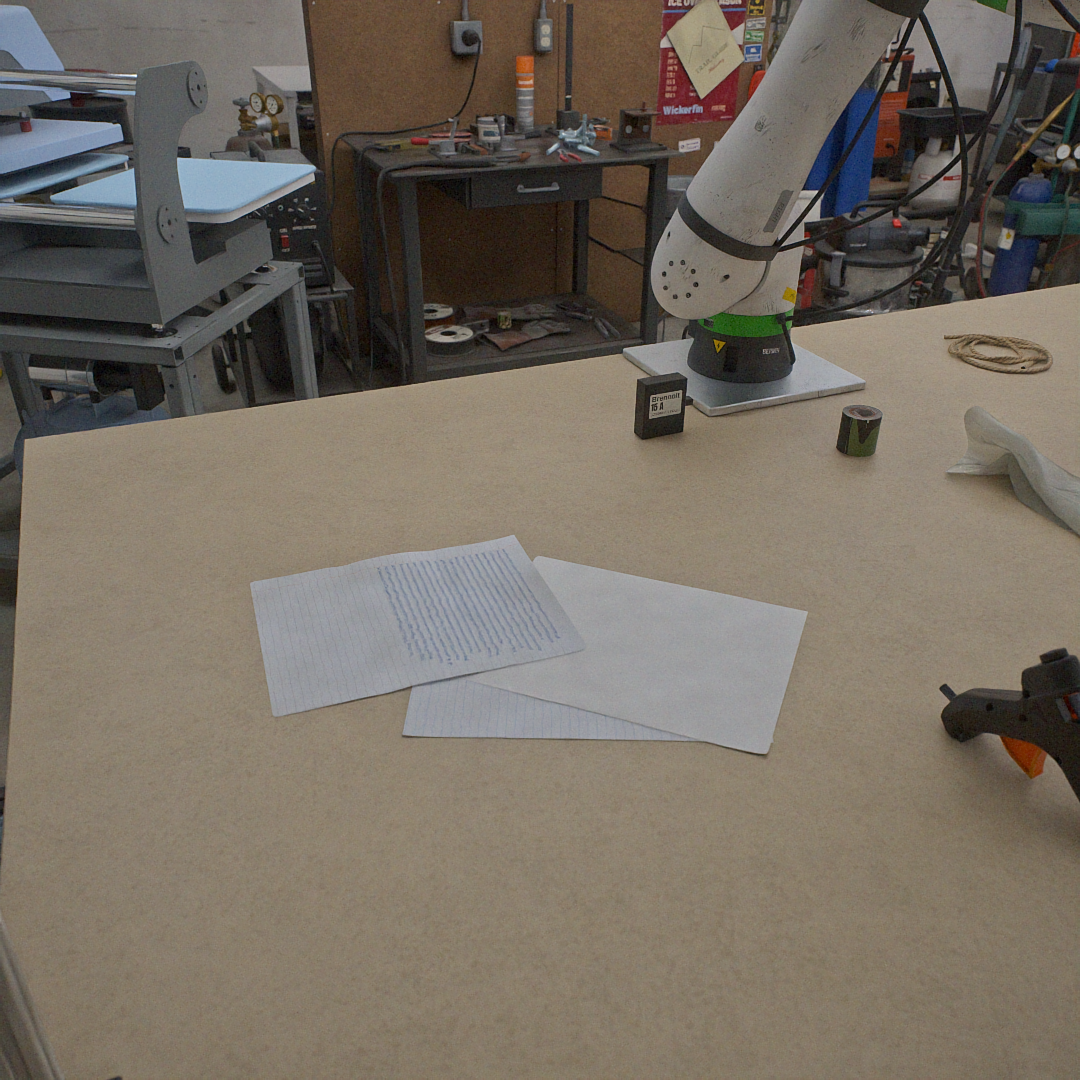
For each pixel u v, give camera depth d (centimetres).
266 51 557.5
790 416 135.4
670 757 77.8
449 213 392.1
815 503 114.0
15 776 76.0
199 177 242.0
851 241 377.8
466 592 97.4
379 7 349.2
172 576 100.1
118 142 260.9
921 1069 56.5
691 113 410.0
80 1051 57.3
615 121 399.7
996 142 394.8
